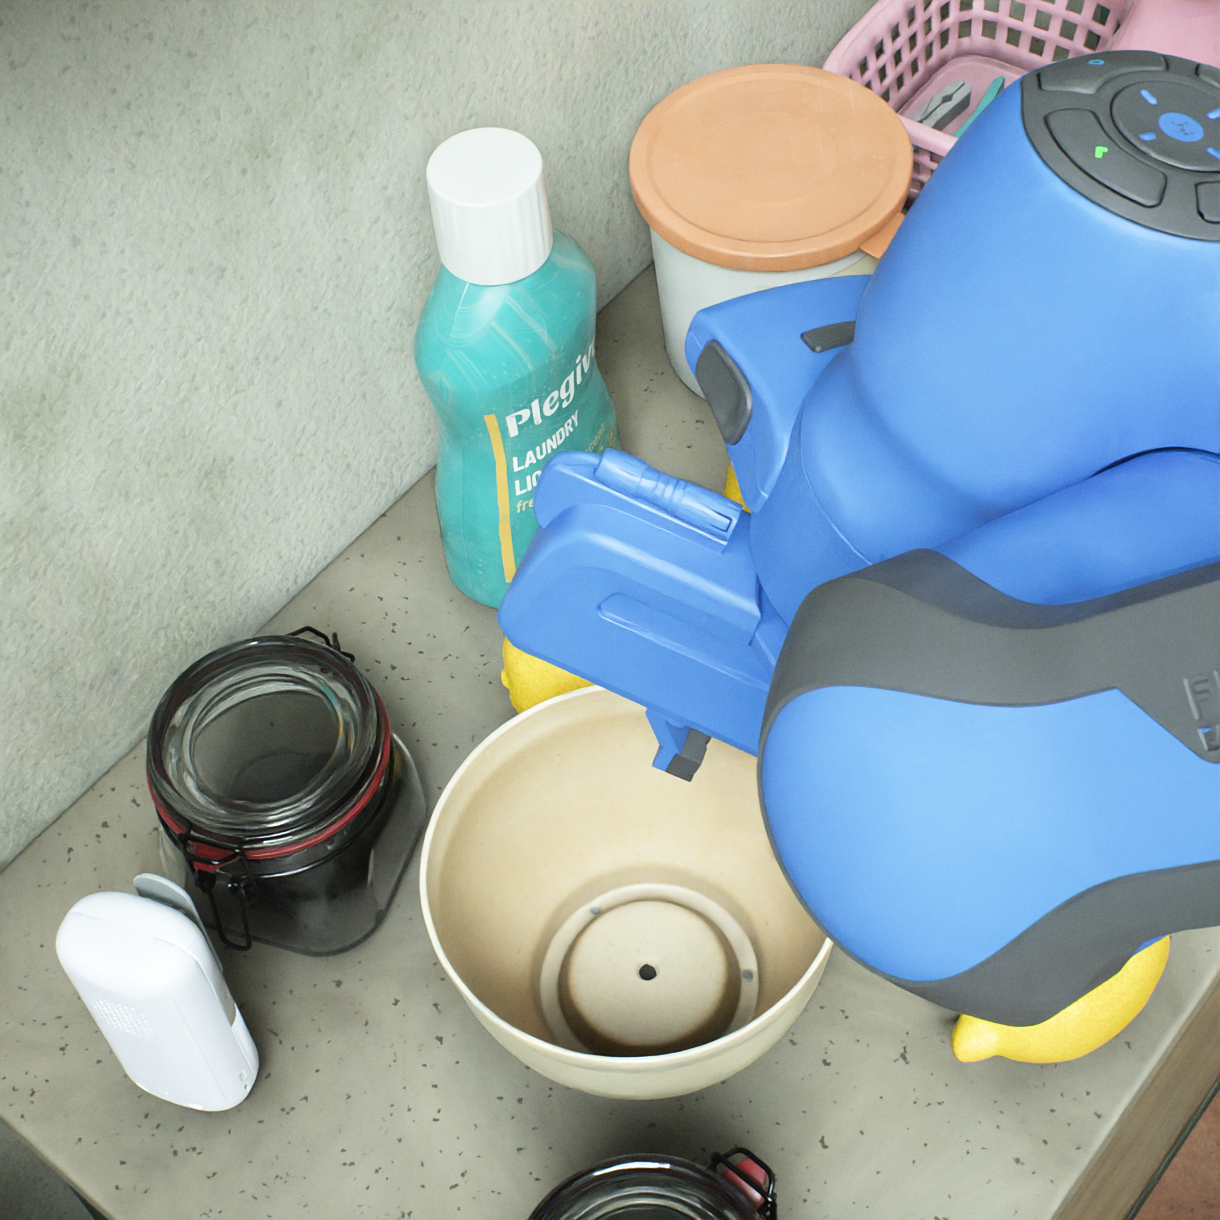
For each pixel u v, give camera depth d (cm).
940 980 41.1
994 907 38.9
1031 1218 78.3
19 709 87.7
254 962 86.6
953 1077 81.8
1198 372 43.8
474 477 89.8
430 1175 80.6
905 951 41.0
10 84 70.6
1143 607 34.9
